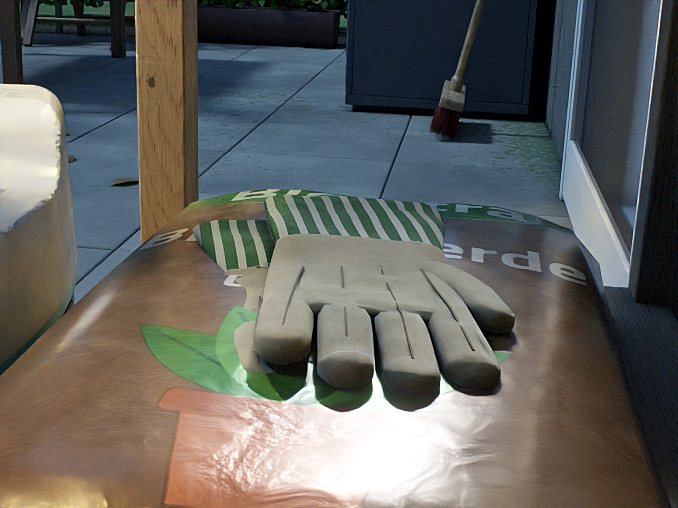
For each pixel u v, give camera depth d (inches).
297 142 101.23
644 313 33.54
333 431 16.29
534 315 21.67
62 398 17.01
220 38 184.25
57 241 30.14
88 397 16.94
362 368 17.61
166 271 23.39
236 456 15.30
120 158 91.88
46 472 14.70
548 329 20.98
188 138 35.19
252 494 14.39
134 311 21.03
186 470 14.80
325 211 25.47
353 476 14.93
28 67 147.11
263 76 145.39
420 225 24.76
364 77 118.11
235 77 143.48
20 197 29.18
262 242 24.68
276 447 15.70
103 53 165.24
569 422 17.08
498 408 17.14
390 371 17.70
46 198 29.29
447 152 99.17
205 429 16.04
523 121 117.59
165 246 25.46
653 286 34.28
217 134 103.85
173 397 17.00
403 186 85.37
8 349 26.42
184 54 34.01
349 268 21.56
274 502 14.23
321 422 16.60
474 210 29.79
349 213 25.34
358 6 115.78
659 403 27.01
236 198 30.49
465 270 24.26
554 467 15.60
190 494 14.30
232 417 16.53
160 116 34.71
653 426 25.72
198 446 15.48
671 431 25.48
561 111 98.24
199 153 95.10
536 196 83.78
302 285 20.47
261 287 22.21
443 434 16.19
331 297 19.96
